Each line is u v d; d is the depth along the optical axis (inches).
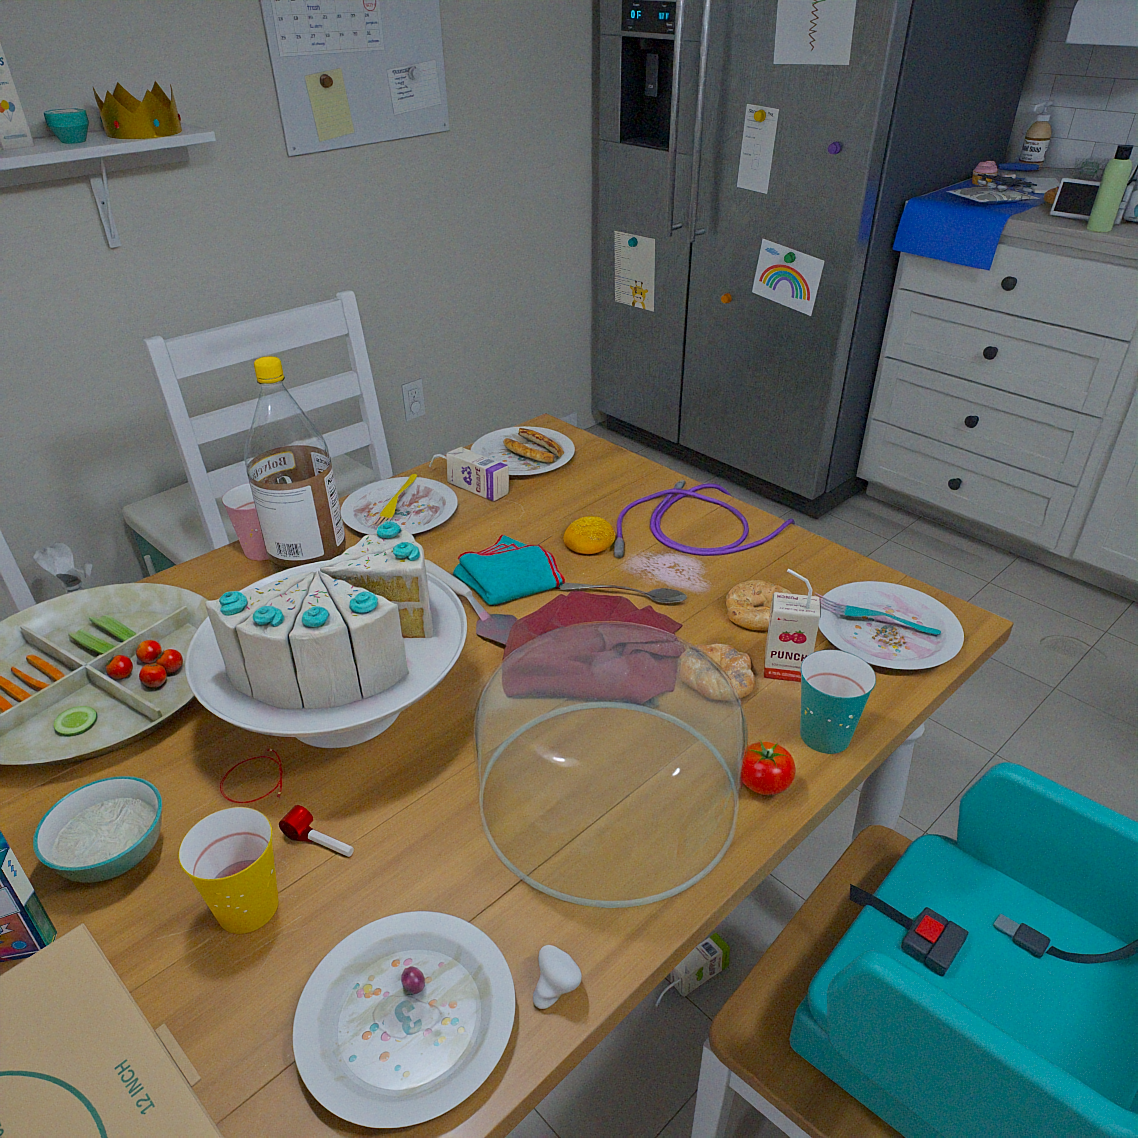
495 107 99.27
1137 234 80.54
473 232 103.93
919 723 41.82
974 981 38.81
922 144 90.88
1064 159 102.00
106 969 29.50
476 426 116.56
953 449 99.59
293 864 34.83
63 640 45.94
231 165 82.62
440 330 106.33
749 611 45.76
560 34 101.29
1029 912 41.49
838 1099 38.73
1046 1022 37.38
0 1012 28.41
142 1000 30.52
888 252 95.06
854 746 39.51
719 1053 40.50
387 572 37.59
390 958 31.53
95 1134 25.50
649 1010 60.39
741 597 46.98
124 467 87.10
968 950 39.97
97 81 73.05
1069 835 39.78
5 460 79.66
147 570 88.51
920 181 93.60
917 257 93.92
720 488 58.08
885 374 101.86
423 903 33.35
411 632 39.43
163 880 34.35
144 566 92.69
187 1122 25.69
